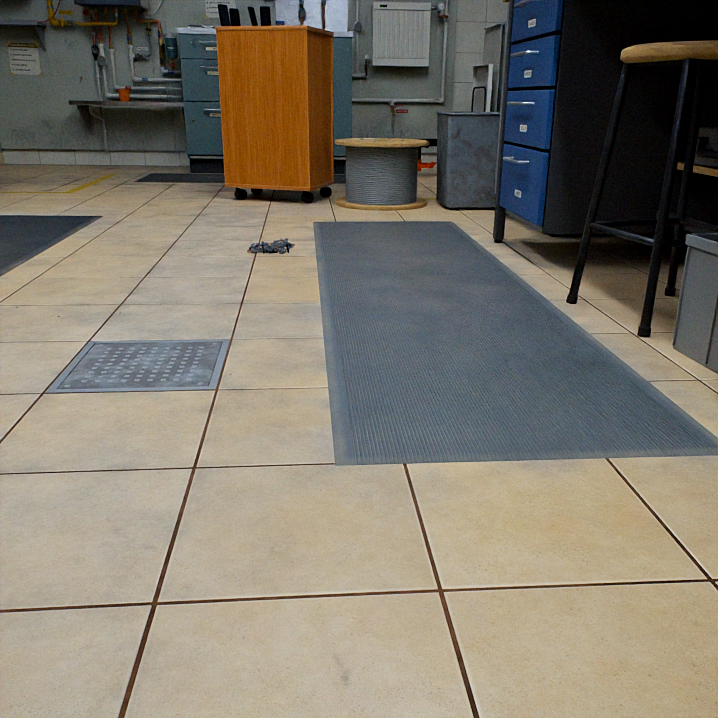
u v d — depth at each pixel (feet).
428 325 5.606
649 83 6.996
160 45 17.048
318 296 6.452
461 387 4.413
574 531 2.969
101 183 14.410
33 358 4.849
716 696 2.160
